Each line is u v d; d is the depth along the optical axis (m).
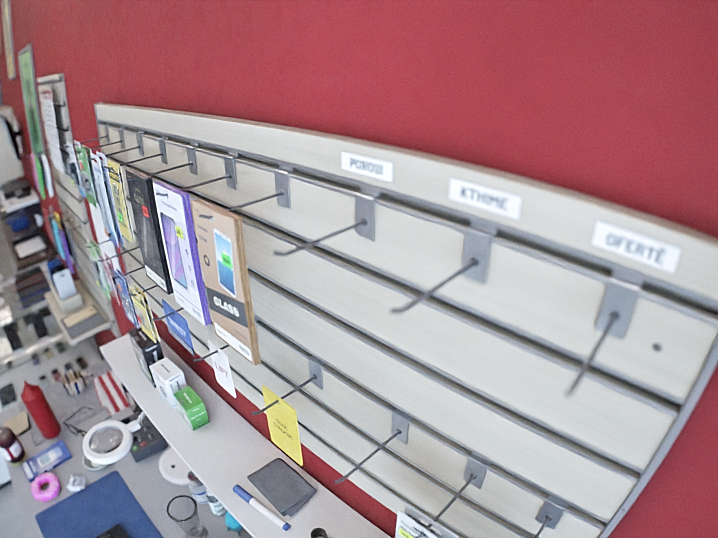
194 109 0.643
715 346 0.250
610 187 0.293
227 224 0.442
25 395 1.134
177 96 0.668
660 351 0.285
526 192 0.322
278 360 0.690
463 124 0.358
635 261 0.280
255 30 0.486
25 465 1.096
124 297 0.890
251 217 0.617
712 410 0.280
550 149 0.315
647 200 0.276
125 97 0.831
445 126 0.371
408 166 0.389
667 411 0.292
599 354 0.323
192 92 0.631
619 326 0.302
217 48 0.550
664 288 0.282
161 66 0.676
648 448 0.313
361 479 0.657
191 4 0.557
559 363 0.351
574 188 0.313
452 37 0.332
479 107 0.342
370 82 0.406
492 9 0.300
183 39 0.601
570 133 0.299
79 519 0.983
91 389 1.457
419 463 0.537
